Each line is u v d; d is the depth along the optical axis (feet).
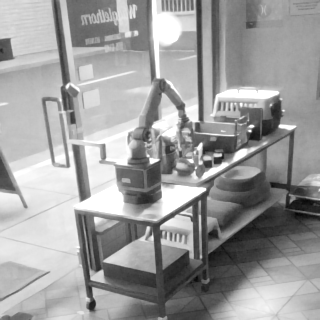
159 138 10.944
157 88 9.638
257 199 14.156
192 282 11.874
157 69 12.685
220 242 12.371
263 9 14.572
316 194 14.326
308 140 15.528
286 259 12.561
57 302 11.473
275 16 14.488
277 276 11.872
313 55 14.421
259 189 14.221
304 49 14.474
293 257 12.629
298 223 14.351
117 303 11.281
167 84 9.720
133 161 9.651
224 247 13.337
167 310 10.914
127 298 11.437
